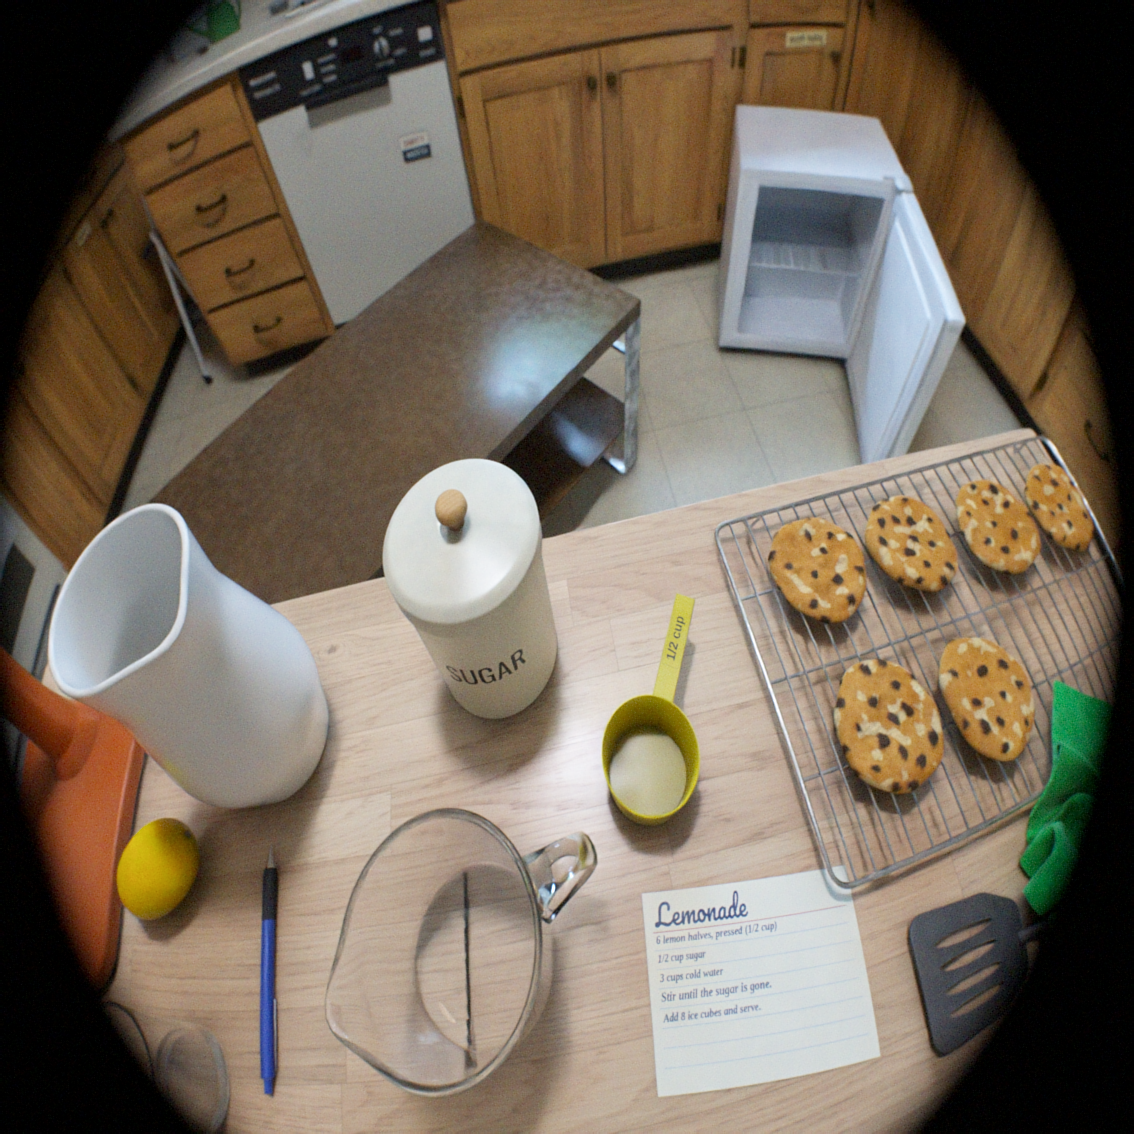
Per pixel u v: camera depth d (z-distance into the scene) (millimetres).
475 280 1283
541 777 396
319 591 891
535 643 375
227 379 2009
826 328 1614
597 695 421
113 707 258
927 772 333
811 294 1669
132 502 1747
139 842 342
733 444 1522
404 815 394
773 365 1660
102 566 303
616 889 354
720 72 1437
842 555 418
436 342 1181
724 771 382
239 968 350
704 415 1590
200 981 347
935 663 397
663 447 1548
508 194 1618
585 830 374
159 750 300
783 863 347
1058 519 408
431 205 1602
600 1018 318
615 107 1478
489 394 1075
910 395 1106
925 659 399
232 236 1530
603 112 1484
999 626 402
